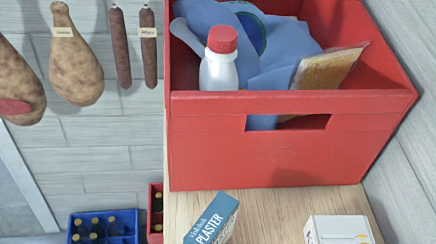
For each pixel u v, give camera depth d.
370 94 0.422
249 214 0.533
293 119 0.644
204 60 0.470
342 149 0.496
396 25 0.489
